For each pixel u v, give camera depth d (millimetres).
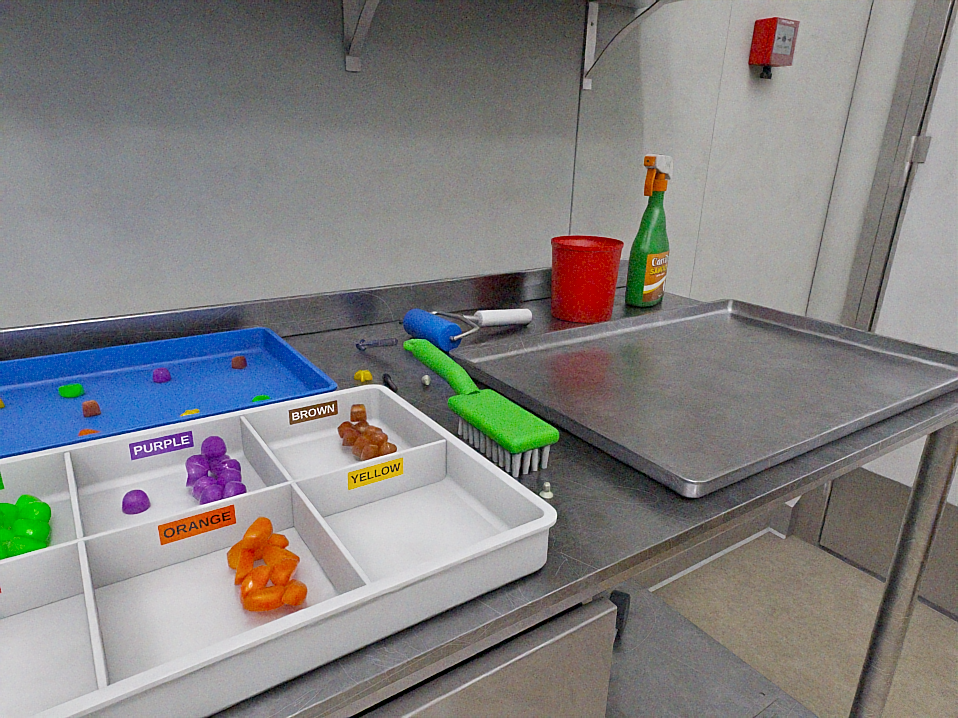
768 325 1088
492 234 1214
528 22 1126
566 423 675
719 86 1441
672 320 1089
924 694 1503
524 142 1194
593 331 992
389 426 662
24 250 821
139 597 425
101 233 862
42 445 554
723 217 1586
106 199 854
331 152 1000
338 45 960
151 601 421
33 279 835
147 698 318
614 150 1323
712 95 1437
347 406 661
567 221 1309
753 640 1642
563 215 1298
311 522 458
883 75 1664
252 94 914
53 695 352
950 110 1561
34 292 840
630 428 689
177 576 445
